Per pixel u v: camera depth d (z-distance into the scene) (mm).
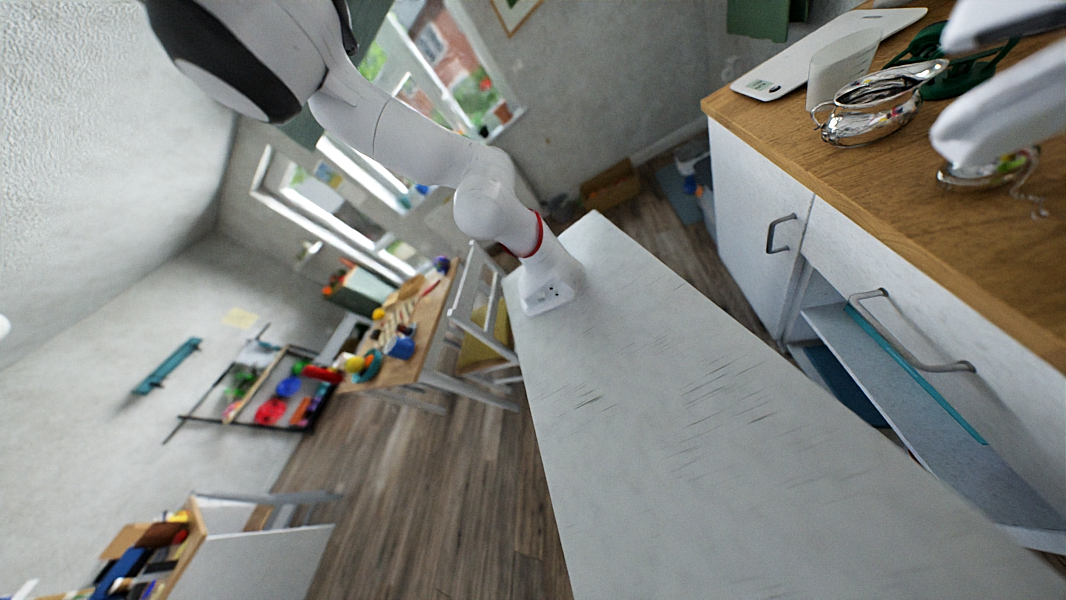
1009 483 366
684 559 274
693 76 1506
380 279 3566
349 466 2077
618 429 385
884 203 303
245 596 1378
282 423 3052
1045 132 162
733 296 1020
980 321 245
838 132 351
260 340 3121
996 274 226
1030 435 239
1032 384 224
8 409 1880
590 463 382
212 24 210
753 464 281
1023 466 254
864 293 347
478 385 1663
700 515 284
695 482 302
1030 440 241
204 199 2393
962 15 143
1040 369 215
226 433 2680
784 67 513
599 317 524
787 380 302
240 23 225
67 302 1907
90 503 2013
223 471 2589
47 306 1770
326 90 316
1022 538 302
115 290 2312
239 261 3189
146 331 2472
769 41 944
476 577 1021
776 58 544
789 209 476
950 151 188
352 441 2282
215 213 2787
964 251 244
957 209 263
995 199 251
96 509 2025
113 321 2344
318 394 3245
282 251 3312
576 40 1424
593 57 1476
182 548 1373
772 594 231
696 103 1613
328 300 3538
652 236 1462
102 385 2205
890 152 329
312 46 272
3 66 820
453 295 1214
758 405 305
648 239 1468
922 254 264
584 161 1982
